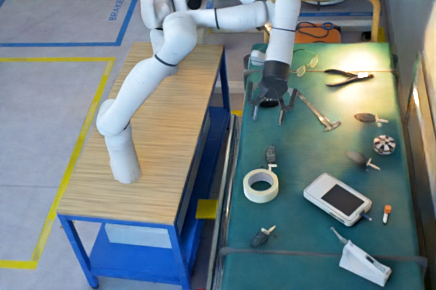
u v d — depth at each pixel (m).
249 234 1.805
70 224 2.137
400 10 3.064
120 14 3.869
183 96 2.438
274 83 1.642
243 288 1.678
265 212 1.857
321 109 2.158
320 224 1.805
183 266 2.181
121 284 2.445
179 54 1.691
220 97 3.199
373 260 1.639
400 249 1.716
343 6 3.682
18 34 3.823
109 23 3.808
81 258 2.278
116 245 2.400
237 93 3.208
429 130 2.285
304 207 1.856
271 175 1.910
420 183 2.440
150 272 2.295
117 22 3.807
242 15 1.654
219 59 2.587
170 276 2.280
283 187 1.920
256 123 2.140
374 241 1.744
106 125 1.909
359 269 1.669
